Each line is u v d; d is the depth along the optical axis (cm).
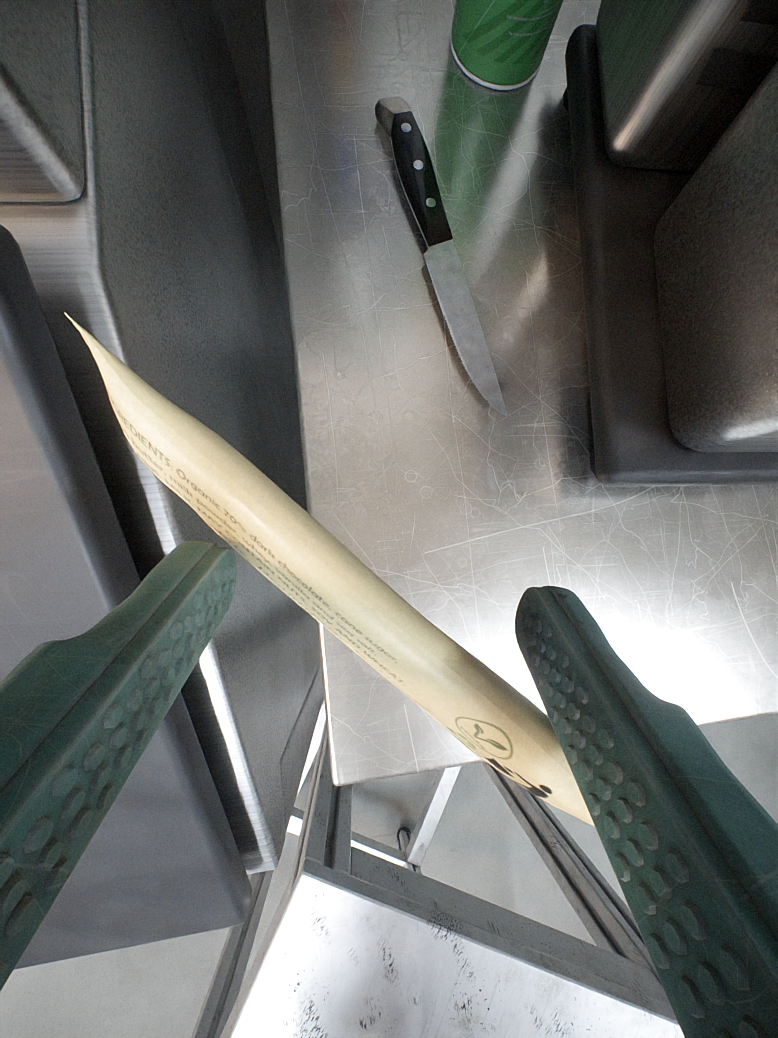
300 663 44.9
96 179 13.6
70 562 14.0
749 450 22.0
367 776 22.3
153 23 19.9
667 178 24.0
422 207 24.1
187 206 22.3
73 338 13.8
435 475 24.1
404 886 32.5
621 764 5.7
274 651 32.8
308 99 25.3
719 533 25.8
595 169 23.6
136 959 98.9
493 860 109.8
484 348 24.4
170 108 21.1
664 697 24.5
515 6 22.7
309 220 24.6
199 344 22.0
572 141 24.9
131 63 17.0
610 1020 30.5
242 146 40.3
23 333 11.6
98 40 14.5
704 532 25.7
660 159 22.7
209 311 24.4
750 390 17.4
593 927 43.1
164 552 17.4
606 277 23.1
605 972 33.2
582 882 46.8
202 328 22.8
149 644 5.8
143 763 18.2
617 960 35.3
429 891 33.3
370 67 25.9
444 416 24.5
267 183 52.7
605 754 6.1
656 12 18.8
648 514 25.4
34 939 22.4
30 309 11.9
